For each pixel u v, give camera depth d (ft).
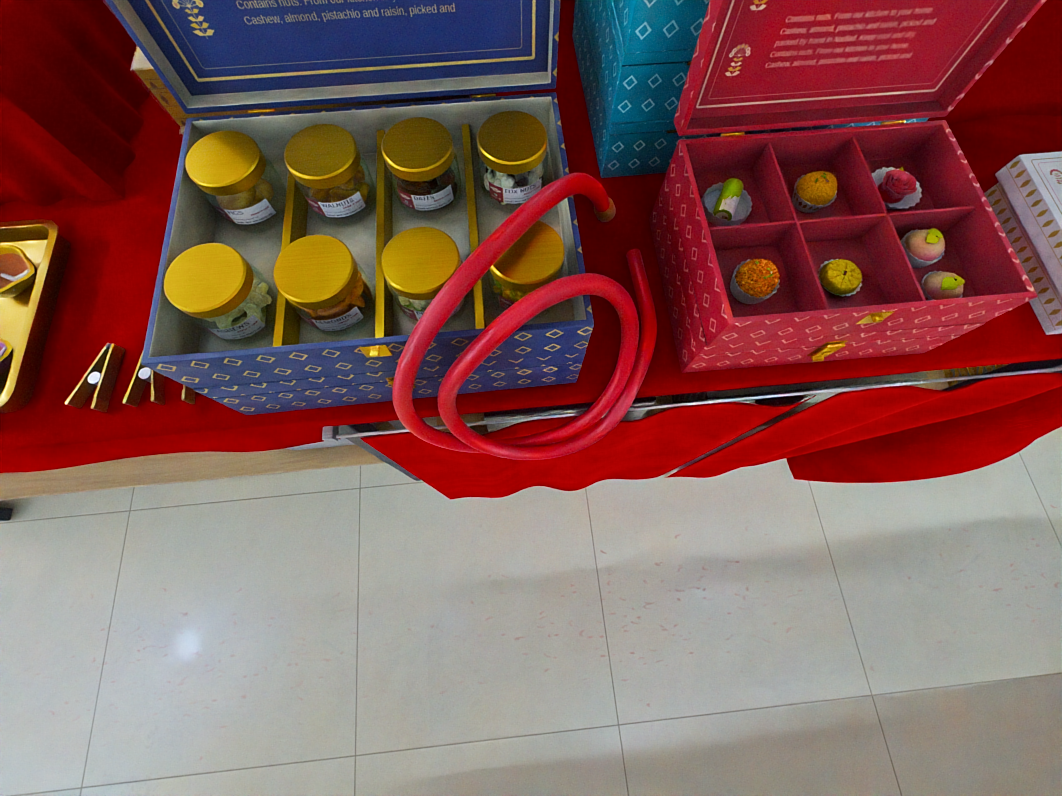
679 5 1.287
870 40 1.285
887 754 3.223
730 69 1.321
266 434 1.613
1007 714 3.303
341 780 3.167
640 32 1.345
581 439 1.614
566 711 3.302
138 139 1.929
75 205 1.818
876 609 3.524
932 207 1.517
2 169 1.679
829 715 3.298
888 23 1.249
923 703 3.323
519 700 3.323
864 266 1.442
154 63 1.246
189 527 3.707
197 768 3.187
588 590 3.562
